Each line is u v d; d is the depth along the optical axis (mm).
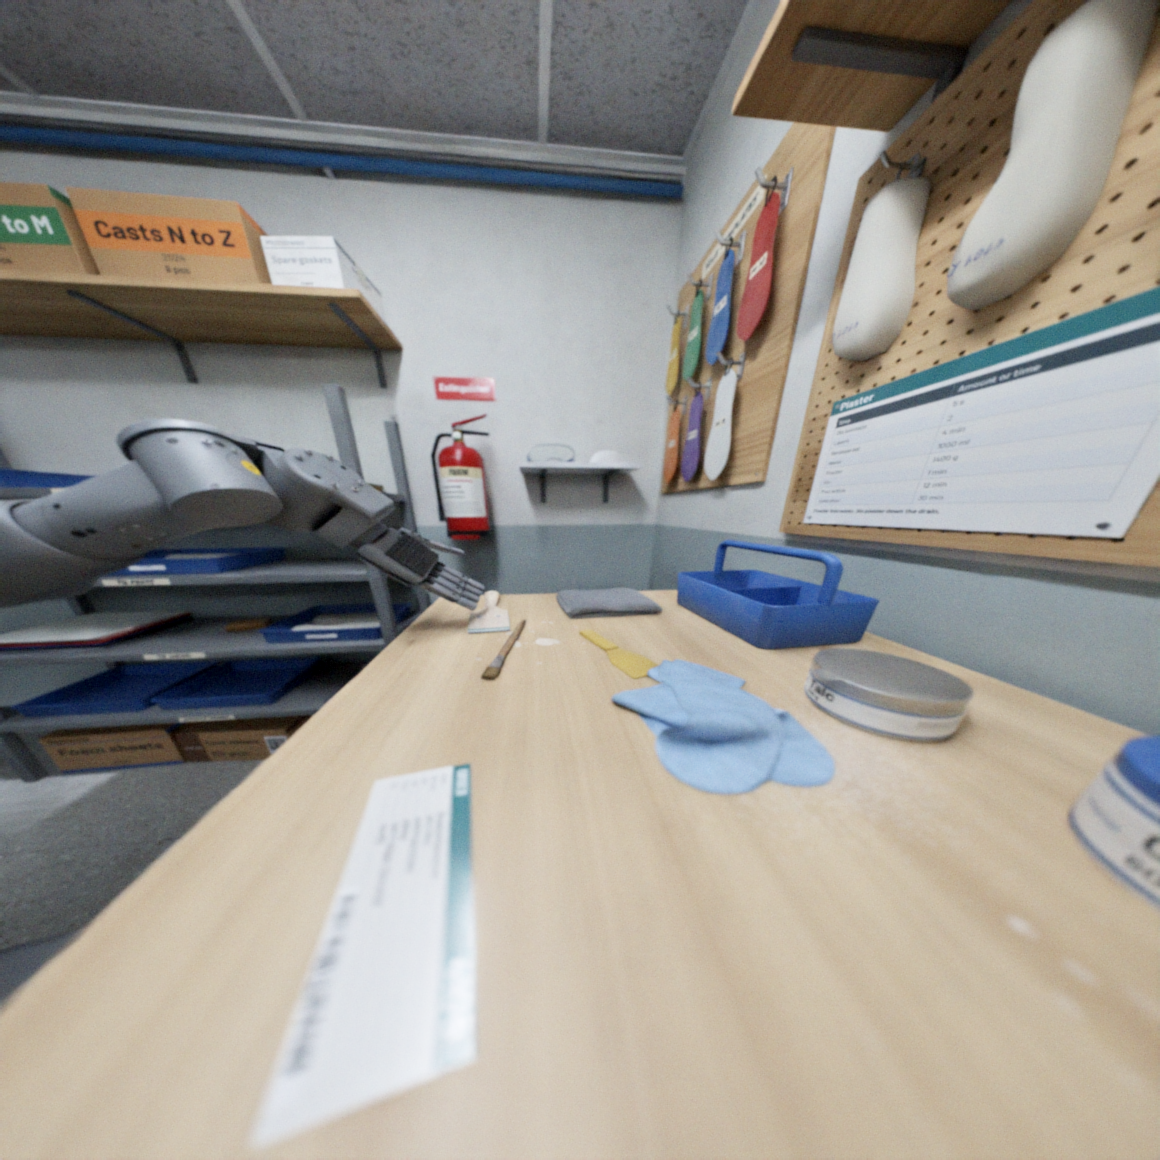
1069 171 276
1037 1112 101
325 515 388
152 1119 100
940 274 389
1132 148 264
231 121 879
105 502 274
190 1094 104
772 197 609
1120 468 274
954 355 379
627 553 1430
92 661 988
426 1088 105
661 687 331
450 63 770
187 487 275
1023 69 318
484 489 1153
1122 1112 101
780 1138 97
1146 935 142
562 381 1174
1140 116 260
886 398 450
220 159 906
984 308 353
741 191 760
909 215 400
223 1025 118
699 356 953
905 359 429
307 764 240
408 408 1160
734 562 851
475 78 797
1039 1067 109
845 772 230
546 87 811
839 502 526
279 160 892
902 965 133
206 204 755
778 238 641
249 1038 115
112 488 276
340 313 874
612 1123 99
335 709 306
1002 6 339
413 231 995
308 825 193
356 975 130
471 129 903
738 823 193
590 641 459
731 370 754
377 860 173
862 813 199
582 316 1111
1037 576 338
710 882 163
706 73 789
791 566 662
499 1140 96
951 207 376
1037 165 283
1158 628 273
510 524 1339
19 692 1402
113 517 278
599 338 1138
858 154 496
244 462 312
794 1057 111
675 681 334
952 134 372
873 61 373
